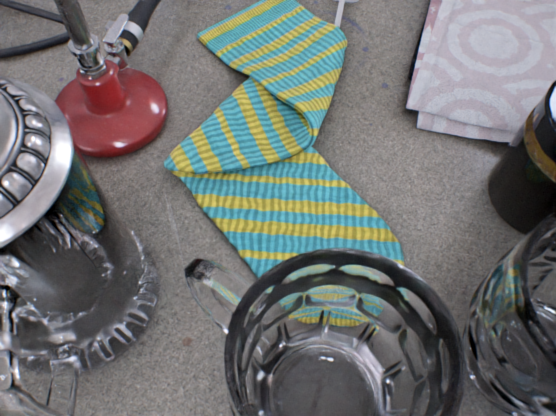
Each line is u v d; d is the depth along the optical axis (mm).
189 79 436
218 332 340
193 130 412
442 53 420
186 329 340
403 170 398
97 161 398
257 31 455
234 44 448
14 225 198
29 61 443
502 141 404
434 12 446
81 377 326
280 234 366
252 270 356
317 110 399
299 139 395
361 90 433
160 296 350
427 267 362
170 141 407
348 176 395
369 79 438
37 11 443
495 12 442
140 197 385
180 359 332
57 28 461
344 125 416
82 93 407
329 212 375
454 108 404
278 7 469
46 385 324
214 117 396
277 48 444
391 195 388
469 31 432
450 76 409
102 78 372
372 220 372
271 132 398
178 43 454
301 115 412
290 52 439
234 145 388
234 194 380
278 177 387
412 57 450
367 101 427
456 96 406
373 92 432
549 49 422
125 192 386
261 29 456
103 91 378
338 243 364
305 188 383
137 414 317
